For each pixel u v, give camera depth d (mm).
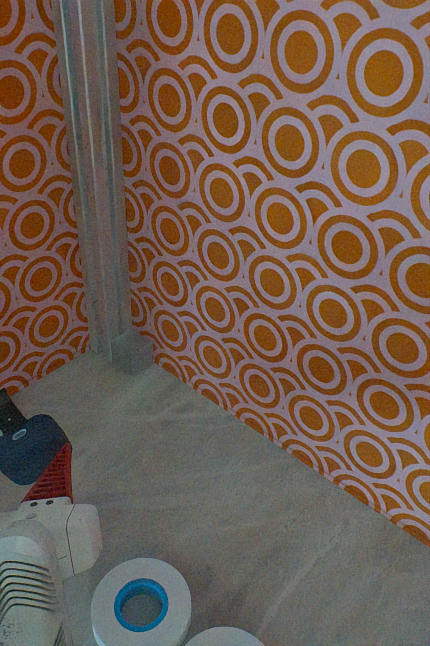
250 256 559
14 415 464
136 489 609
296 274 530
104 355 757
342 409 568
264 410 651
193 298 646
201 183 559
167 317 696
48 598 273
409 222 434
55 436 468
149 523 579
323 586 538
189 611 495
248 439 668
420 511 560
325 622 513
